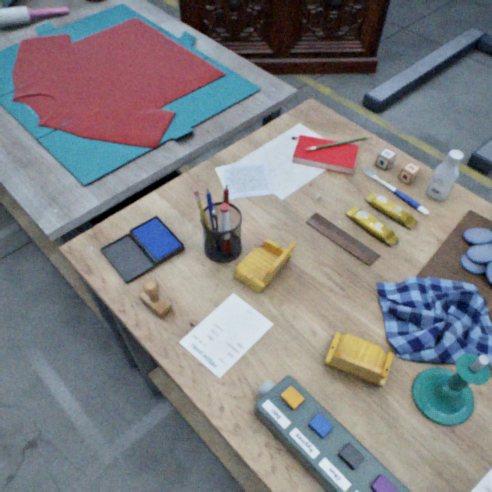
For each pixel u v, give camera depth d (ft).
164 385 4.681
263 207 3.233
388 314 2.711
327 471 2.060
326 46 8.747
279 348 2.601
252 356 2.573
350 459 2.059
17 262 6.490
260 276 2.859
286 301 2.782
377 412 2.387
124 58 4.287
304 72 9.156
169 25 4.715
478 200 3.265
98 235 3.089
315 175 3.416
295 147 3.600
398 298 2.727
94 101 3.899
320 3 8.109
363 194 3.303
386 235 3.005
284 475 2.211
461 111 8.475
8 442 5.056
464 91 8.839
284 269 2.920
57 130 3.699
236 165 3.476
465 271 2.886
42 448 5.018
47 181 3.392
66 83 4.054
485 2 10.924
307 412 2.216
